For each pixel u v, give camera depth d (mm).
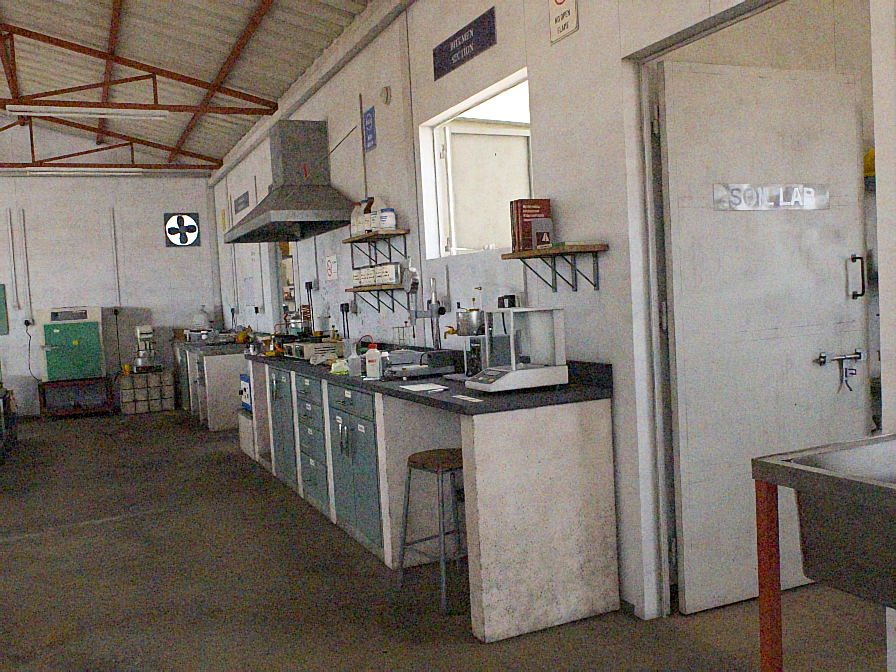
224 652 2941
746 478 3109
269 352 6041
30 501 5525
